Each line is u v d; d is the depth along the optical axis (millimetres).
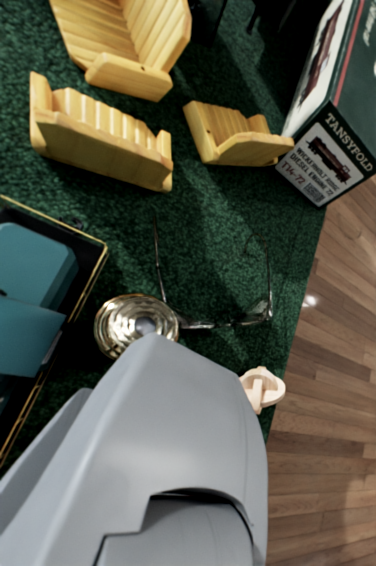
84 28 251
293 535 1073
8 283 167
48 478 74
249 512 108
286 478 1064
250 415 137
